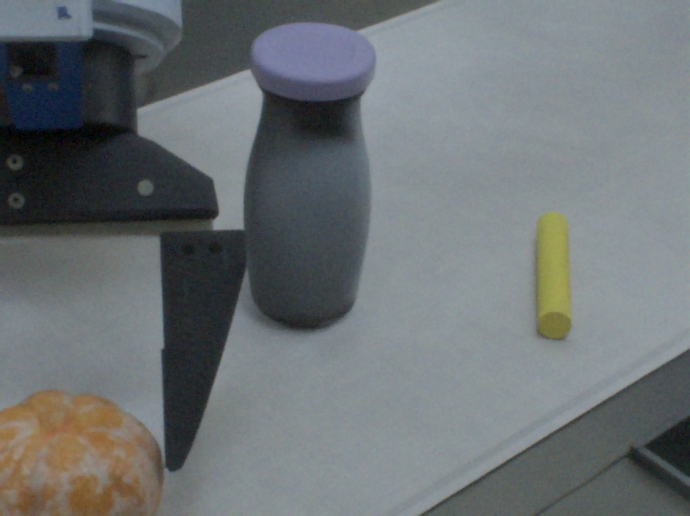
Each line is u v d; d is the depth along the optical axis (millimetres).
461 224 723
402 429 599
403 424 601
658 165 777
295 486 569
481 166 768
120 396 606
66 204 517
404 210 730
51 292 661
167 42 542
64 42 475
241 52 860
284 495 565
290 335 645
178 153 763
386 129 794
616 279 692
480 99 826
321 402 610
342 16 905
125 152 521
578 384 628
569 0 936
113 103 518
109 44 520
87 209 517
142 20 514
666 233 725
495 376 629
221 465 576
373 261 694
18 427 506
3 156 516
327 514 558
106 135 522
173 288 521
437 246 706
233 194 734
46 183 517
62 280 669
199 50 859
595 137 798
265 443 588
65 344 632
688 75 861
